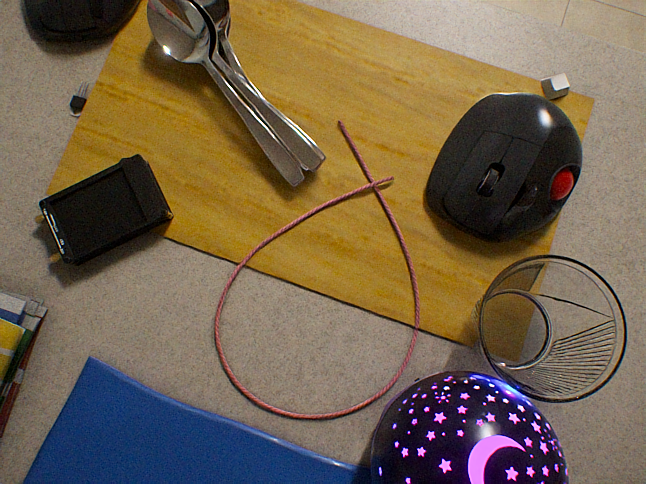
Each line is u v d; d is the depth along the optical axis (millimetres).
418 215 418
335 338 405
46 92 438
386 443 312
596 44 442
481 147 397
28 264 415
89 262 415
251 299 410
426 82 436
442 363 402
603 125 431
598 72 439
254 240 416
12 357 376
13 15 449
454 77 437
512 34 444
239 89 412
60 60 442
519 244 415
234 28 444
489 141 395
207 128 430
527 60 440
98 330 407
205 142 429
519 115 391
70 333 407
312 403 398
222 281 413
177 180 424
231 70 412
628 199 422
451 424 290
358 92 435
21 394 400
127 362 403
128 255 416
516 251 414
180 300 410
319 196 421
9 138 432
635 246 416
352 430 395
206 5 425
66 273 414
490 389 308
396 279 411
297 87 436
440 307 407
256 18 445
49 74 440
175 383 401
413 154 426
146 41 443
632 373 401
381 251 414
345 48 441
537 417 304
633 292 410
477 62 438
